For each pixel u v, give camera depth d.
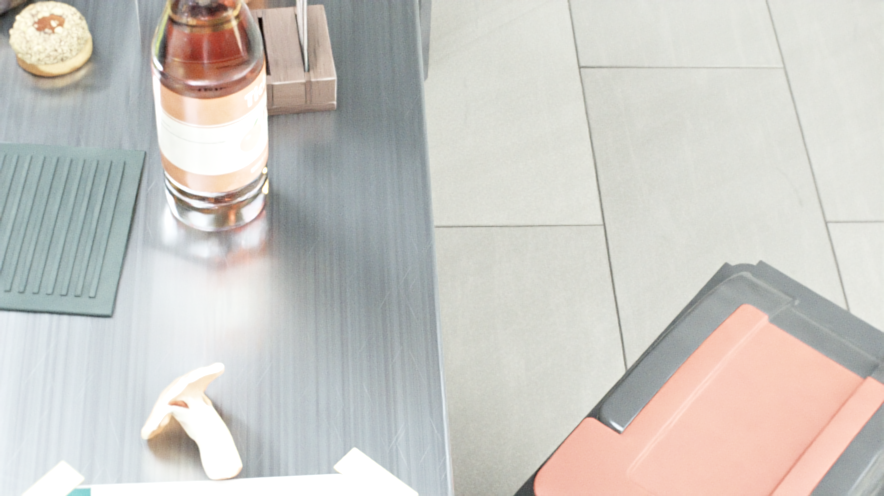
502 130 2.498
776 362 1.628
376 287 1.112
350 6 1.280
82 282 1.097
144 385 1.054
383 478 1.018
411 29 1.267
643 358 1.608
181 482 1.010
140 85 1.218
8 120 1.190
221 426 1.006
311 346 1.079
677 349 1.616
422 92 1.227
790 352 1.642
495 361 2.234
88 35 1.223
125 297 1.096
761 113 2.549
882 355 1.701
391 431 1.042
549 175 2.446
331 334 1.086
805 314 1.716
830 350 1.660
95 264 1.109
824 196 2.448
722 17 2.678
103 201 1.143
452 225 2.379
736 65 2.611
